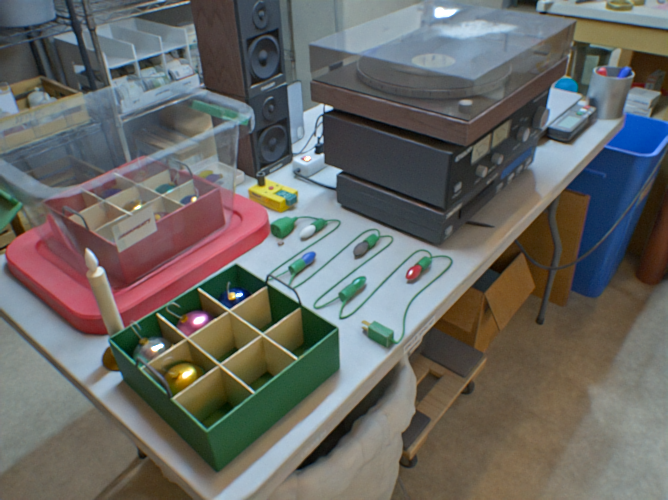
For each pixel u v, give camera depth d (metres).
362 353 0.864
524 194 1.236
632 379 1.740
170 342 0.821
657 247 2.013
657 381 1.731
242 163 1.325
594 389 1.712
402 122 0.987
